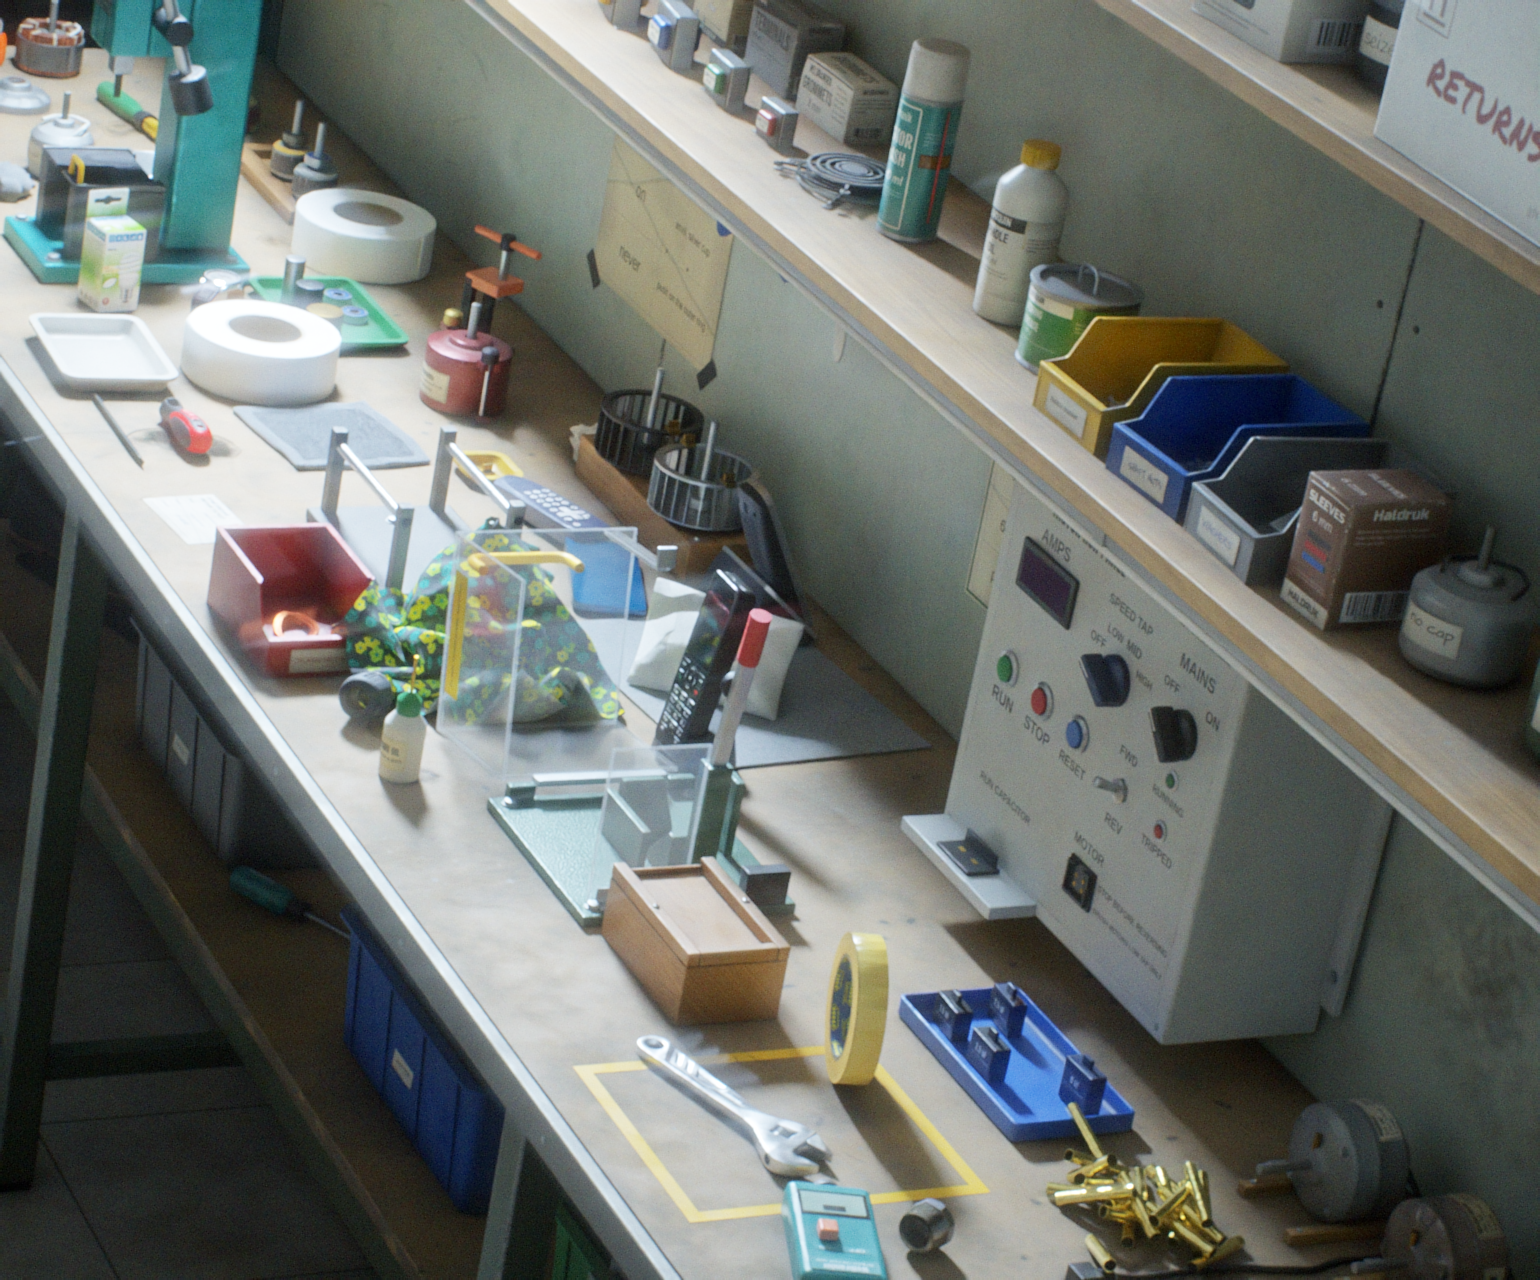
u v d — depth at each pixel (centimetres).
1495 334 327.6
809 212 381.8
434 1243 420.4
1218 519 323.6
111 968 508.6
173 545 409.9
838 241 375.9
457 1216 425.5
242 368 444.1
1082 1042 352.2
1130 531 326.8
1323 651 311.4
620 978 348.3
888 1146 331.6
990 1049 342.0
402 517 403.0
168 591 400.3
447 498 432.0
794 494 429.1
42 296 462.7
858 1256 310.7
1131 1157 336.7
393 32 517.0
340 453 416.5
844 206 385.1
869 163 392.0
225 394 445.6
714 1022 344.2
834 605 422.3
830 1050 340.2
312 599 403.3
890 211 378.3
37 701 515.1
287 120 531.1
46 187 474.0
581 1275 398.8
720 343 442.6
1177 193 366.1
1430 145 296.0
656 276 455.0
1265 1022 346.8
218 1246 459.3
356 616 389.0
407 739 371.0
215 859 483.8
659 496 424.6
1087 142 378.6
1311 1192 332.0
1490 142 289.7
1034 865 359.5
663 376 434.4
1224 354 350.9
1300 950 345.0
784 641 397.8
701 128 398.5
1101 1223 326.8
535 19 420.9
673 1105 331.5
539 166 480.9
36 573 543.4
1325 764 337.6
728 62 404.3
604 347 467.2
